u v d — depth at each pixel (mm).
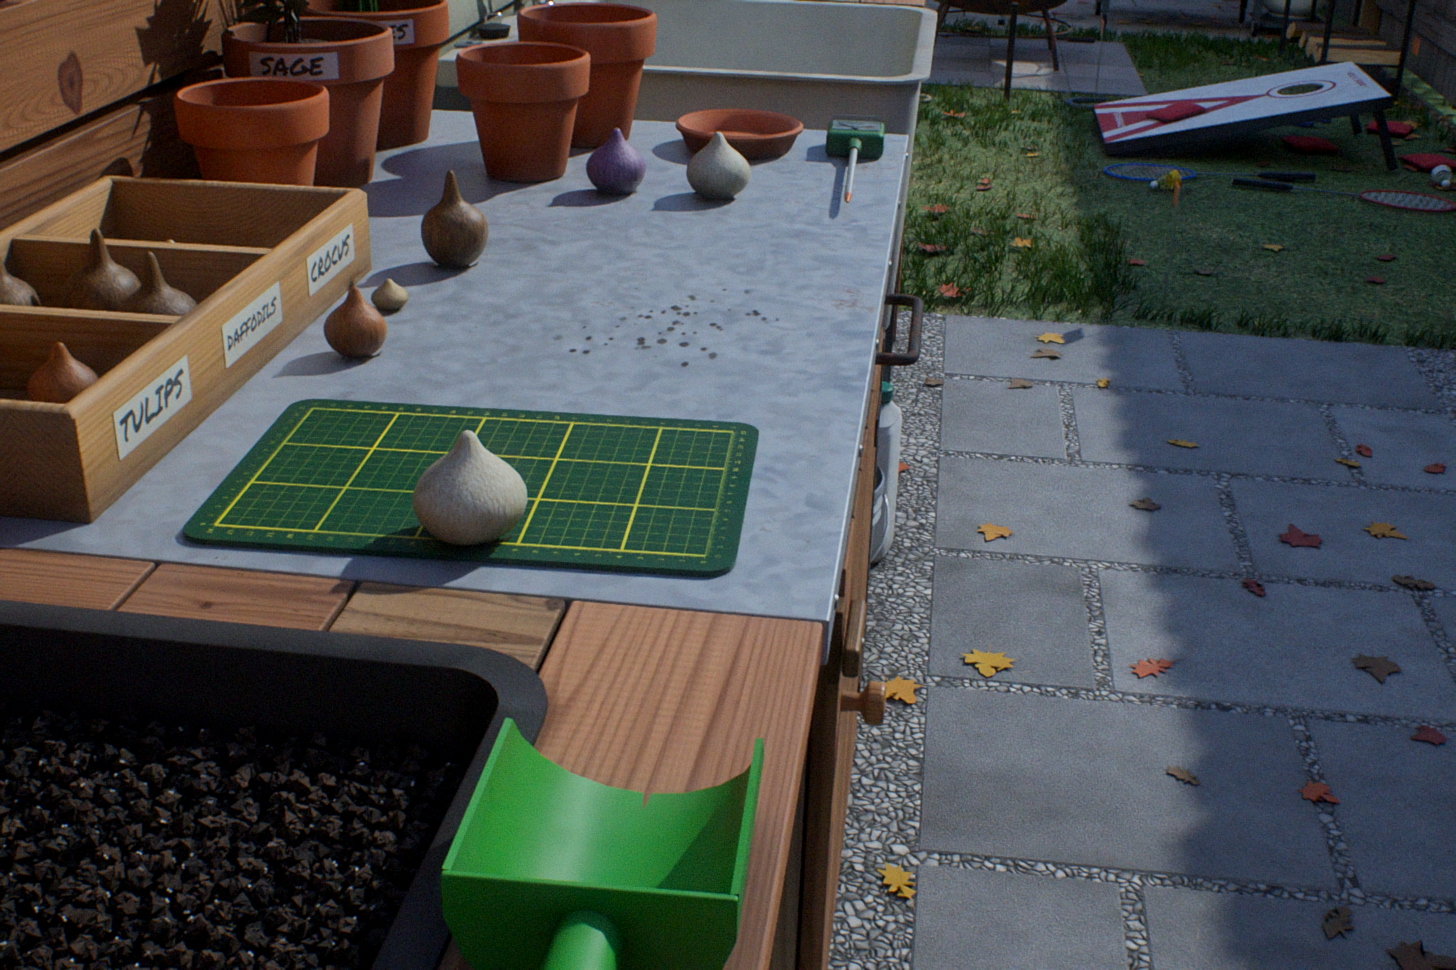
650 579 760
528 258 1206
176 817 648
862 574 1569
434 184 1391
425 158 1473
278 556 771
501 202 1344
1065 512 2866
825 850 1262
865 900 1907
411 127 1508
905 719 2259
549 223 1291
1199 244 4417
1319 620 2534
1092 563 2697
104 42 1180
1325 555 2737
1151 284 4081
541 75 1342
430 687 681
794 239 1266
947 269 4148
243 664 690
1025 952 1827
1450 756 2198
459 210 1158
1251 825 2049
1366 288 4103
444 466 763
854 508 1249
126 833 624
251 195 1150
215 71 1370
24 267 1044
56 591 735
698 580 760
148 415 847
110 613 710
